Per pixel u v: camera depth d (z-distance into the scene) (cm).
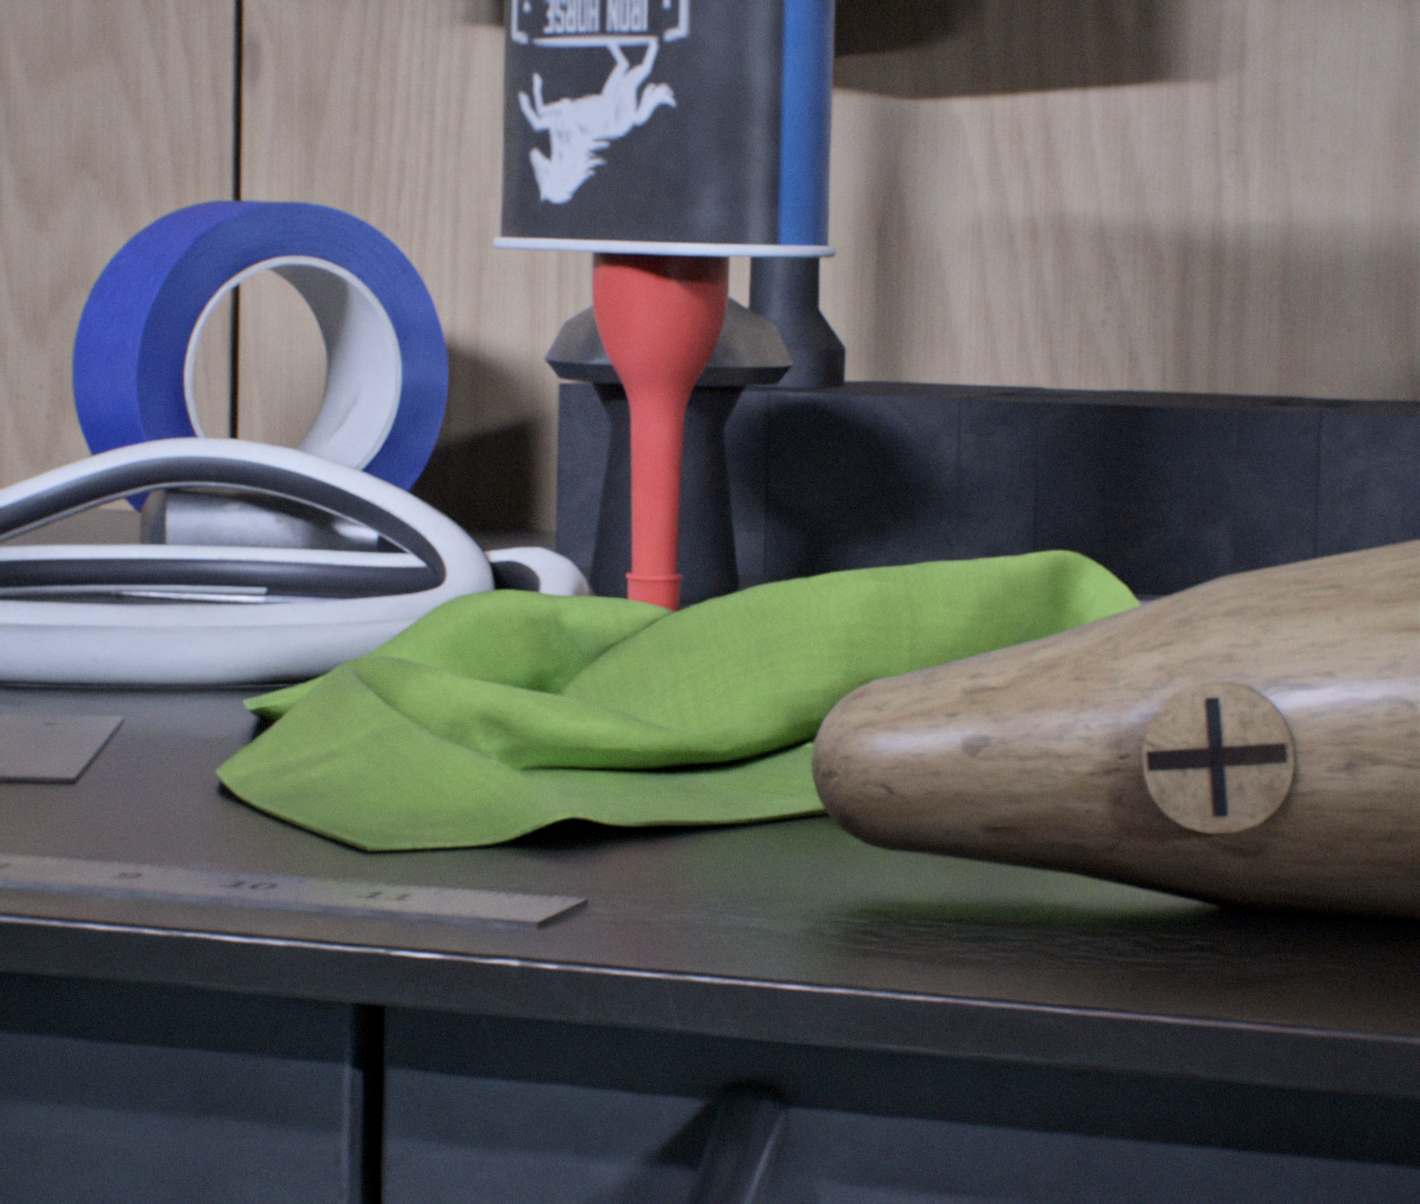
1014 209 143.4
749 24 100.5
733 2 100.4
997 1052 62.5
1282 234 140.4
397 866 73.5
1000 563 88.8
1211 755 67.8
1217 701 67.8
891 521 132.1
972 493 131.2
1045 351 143.5
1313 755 67.5
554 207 104.6
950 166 144.0
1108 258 142.5
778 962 65.0
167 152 153.7
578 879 72.5
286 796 79.7
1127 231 142.2
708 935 67.2
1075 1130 68.4
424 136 150.3
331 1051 72.7
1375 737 67.2
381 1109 79.4
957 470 131.3
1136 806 69.0
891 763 70.8
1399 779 67.1
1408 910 68.9
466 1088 71.9
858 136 145.0
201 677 99.0
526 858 74.7
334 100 151.4
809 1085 69.9
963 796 70.3
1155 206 141.8
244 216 136.1
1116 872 70.3
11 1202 75.1
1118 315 142.5
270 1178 73.3
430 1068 72.1
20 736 89.0
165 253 136.0
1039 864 71.0
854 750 71.1
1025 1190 68.8
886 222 144.9
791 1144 70.1
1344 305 140.0
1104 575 90.4
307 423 152.9
